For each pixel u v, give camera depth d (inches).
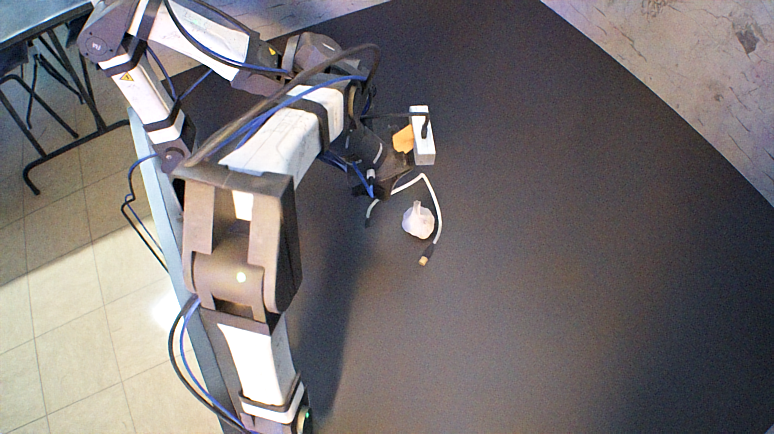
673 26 38.42
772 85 31.99
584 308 31.68
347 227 35.70
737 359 28.97
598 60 46.37
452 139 40.38
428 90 43.84
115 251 67.26
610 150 39.53
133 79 28.69
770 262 33.03
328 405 28.55
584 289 32.46
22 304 62.24
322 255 34.42
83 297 63.02
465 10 51.27
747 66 33.40
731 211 35.81
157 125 31.83
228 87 44.88
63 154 78.84
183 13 26.48
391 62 46.22
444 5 51.86
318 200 37.13
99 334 59.92
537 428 27.43
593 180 37.75
